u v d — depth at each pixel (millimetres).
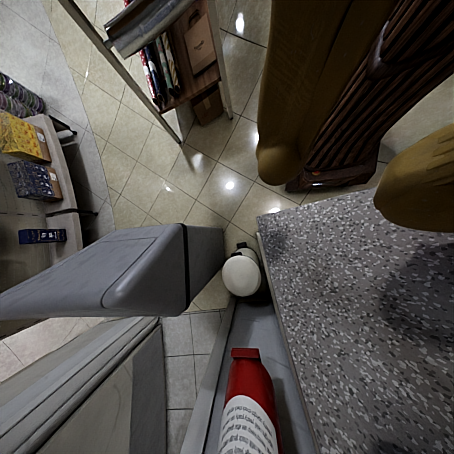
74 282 328
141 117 1359
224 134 1129
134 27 681
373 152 690
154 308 350
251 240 1033
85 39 1500
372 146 656
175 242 440
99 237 1455
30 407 725
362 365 127
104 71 1459
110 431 875
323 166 728
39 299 315
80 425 789
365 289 126
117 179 1424
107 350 904
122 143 1415
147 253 355
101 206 1465
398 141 850
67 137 1578
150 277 333
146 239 420
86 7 1484
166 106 971
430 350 119
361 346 127
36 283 359
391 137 857
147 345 1077
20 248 1236
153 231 456
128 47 717
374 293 125
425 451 121
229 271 685
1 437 676
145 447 1016
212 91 992
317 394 134
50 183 1304
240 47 1115
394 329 122
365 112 529
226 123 1127
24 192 1237
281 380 487
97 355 872
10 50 1701
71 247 1284
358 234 128
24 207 1297
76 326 1447
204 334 1108
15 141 1259
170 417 1150
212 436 424
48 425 739
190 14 927
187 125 1227
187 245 501
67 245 1295
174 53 943
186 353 1143
